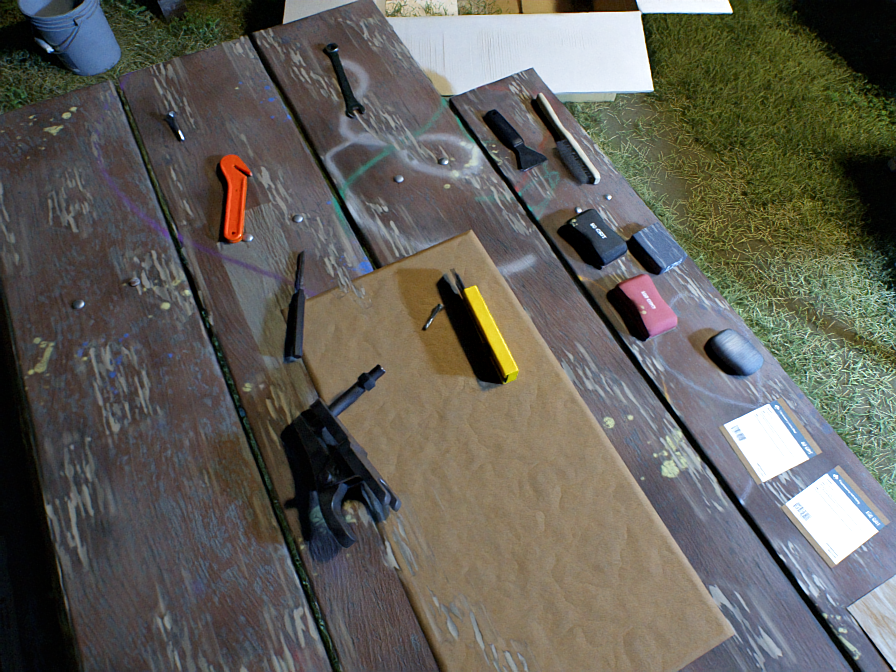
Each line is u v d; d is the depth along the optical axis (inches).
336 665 48.89
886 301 65.87
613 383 30.22
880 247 69.41
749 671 24.50
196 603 25.65
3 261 34.54
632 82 65.94
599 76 66.16
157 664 24.61
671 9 69.81
